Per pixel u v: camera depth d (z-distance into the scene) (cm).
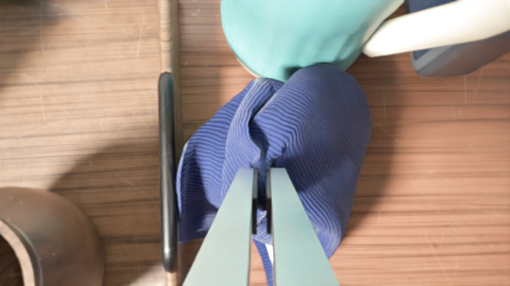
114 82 29.3
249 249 14.0
